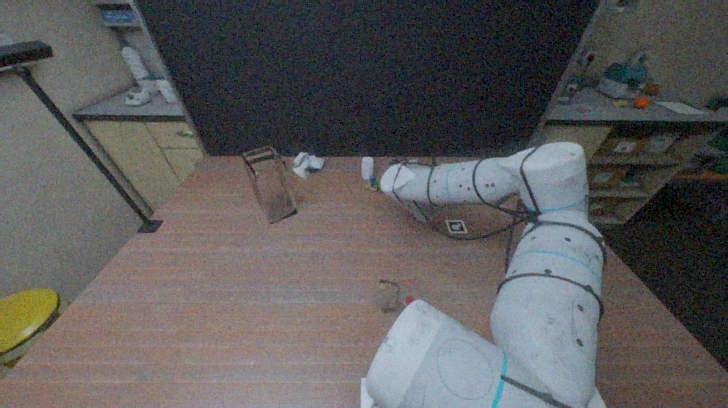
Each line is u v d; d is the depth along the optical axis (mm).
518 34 978
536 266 318
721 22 1483
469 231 945
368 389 249
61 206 1256
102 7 1441
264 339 653
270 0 907
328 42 994
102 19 1441
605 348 642
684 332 674
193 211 1017
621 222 1846
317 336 659
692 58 1610
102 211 1454
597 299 288
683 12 1453
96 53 1411
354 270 812
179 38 984
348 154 1339
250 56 1027
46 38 1189
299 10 926
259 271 807
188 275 794
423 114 1192
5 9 1052
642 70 1441
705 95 1763
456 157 1353
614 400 562
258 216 998
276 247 881
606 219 1869
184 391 568
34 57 598
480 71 1067
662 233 1925
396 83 1098
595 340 261
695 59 1613
